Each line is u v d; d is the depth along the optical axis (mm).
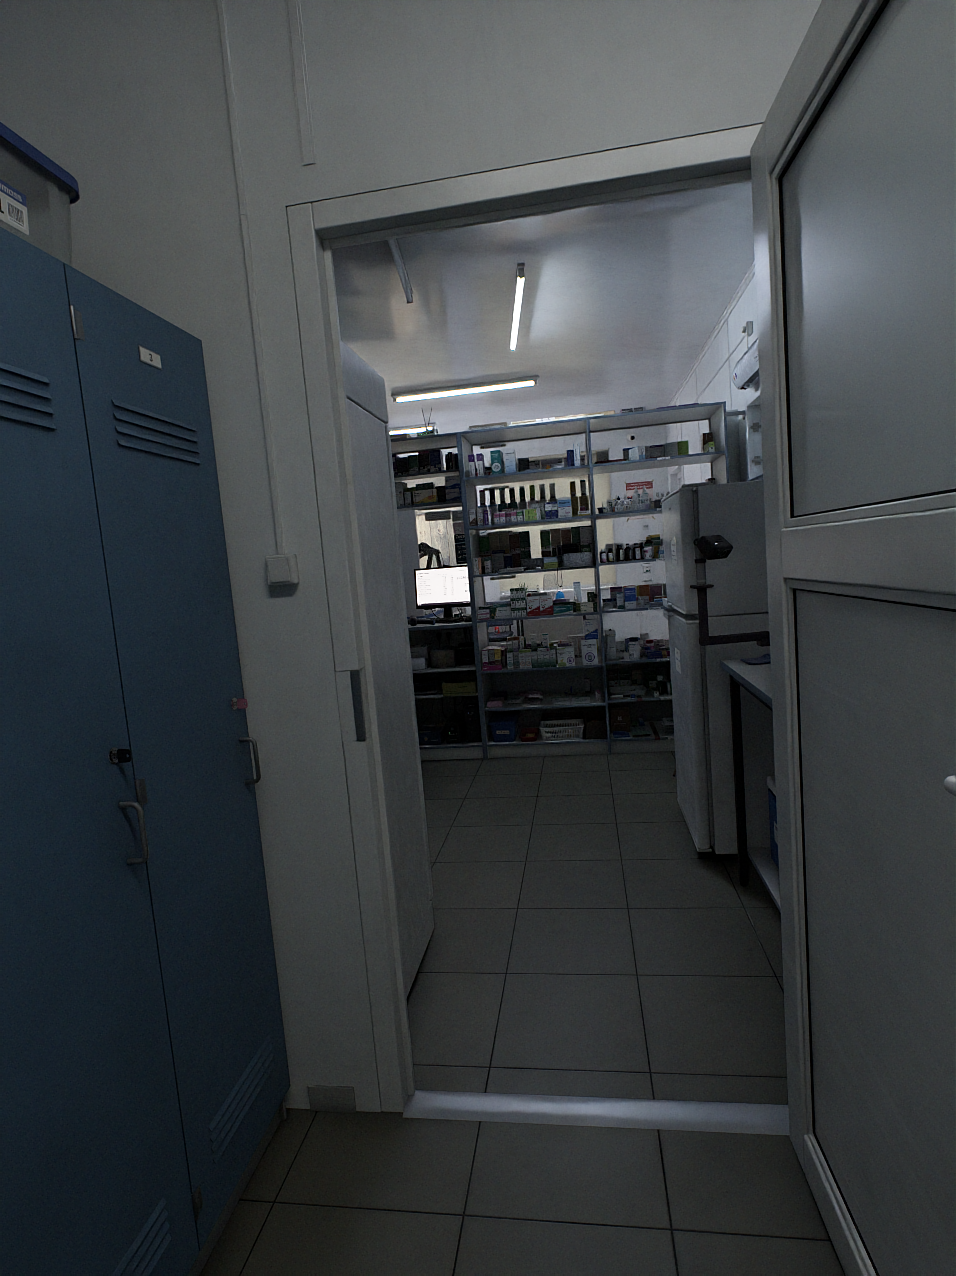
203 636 1393
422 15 1348
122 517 1169
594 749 4414
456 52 1347
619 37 1300
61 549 1027
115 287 1505
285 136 1414
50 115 1484
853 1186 1155
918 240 763
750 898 2474
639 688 4535
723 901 2469
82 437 1087
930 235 739
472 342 4611
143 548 1220
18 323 974
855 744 1021
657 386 6310
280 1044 1600
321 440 1475
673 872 2720
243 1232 1364
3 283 953
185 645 1328
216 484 1483
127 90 1452
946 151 700
